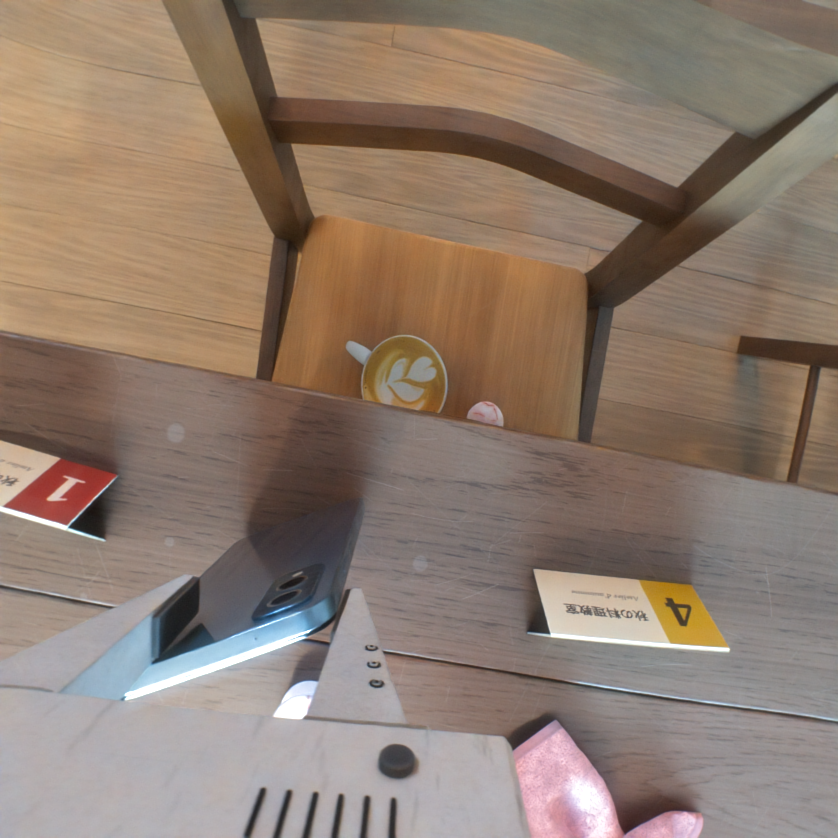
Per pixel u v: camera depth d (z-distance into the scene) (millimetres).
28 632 334
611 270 554
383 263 595
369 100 1017
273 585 208
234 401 332
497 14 304
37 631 334
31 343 323
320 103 398
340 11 308
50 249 1001
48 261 1003
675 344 1079
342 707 131
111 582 335
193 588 197
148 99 996
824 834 373
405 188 1031
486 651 351
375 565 343
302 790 87
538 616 352
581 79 1036
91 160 996
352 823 82
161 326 1023
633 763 362
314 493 338
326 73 1009
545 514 348
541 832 327
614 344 1072
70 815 78
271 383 334
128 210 1005
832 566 361
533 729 356
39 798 81
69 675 132
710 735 364
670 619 325
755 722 365
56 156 991
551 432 618
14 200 992
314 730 102
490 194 1040
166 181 1006
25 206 994
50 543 331
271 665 344
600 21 288
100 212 1003
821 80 274
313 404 335
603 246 1059
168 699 342
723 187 365
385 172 1027
